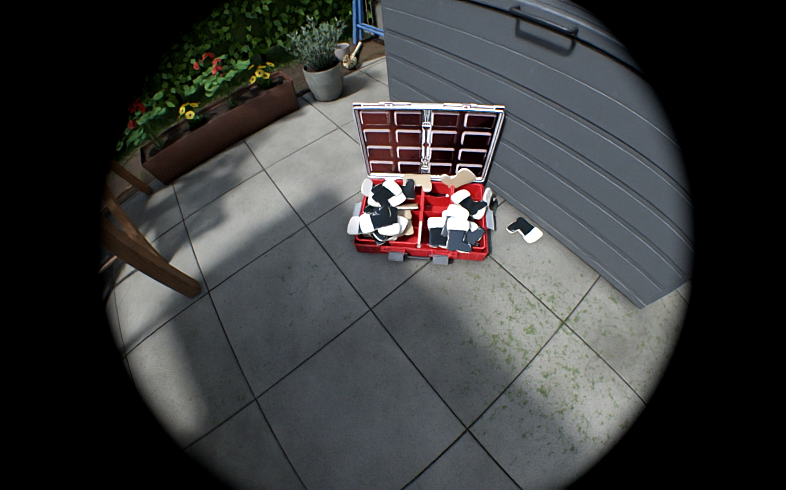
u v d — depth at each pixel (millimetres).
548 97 575
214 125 1097
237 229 952
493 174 883
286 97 1239
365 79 1447
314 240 904
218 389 669
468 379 656
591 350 662
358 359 698
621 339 666
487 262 821
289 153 1153
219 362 708
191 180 1119
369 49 1660
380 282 809
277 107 1246
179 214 1017
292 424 621
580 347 669
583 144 573
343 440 599
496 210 920
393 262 841
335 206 980
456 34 661
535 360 664
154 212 1037
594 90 481
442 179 882
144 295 831
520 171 781
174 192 1092
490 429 591
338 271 838
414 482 543
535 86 584
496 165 847
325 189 1025
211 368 700
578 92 512
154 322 777
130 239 588
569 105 546
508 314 734
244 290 822
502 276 794
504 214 909
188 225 981
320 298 794
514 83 627
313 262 860
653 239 545
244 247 908
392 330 732
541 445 559
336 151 1136
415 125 759
